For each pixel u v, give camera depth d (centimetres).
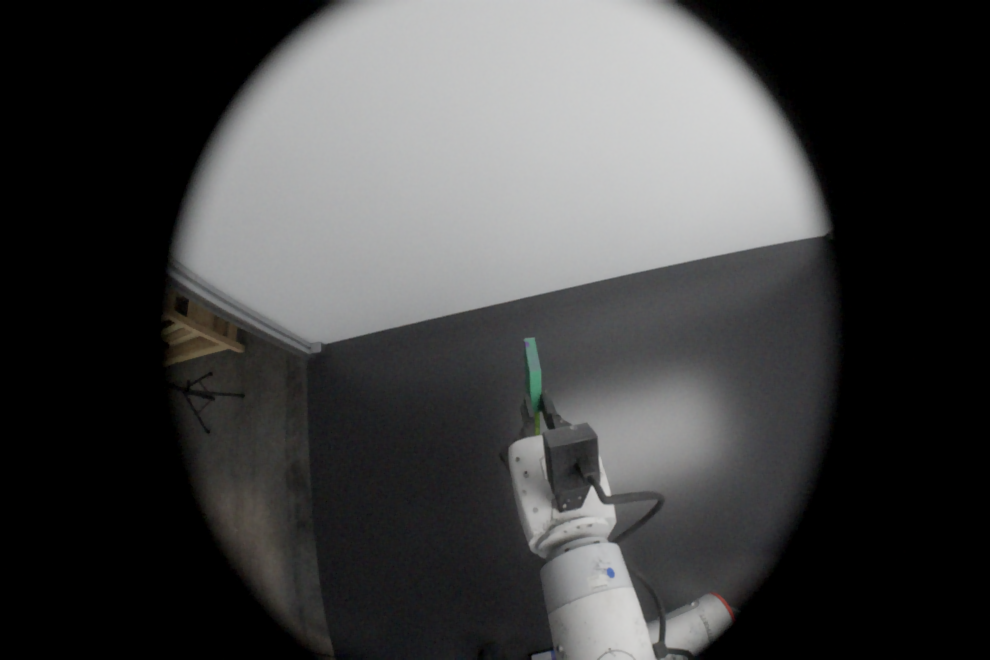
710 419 71.3
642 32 28.2
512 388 75.3
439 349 78.8
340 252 50.0
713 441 69.7
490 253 60.4
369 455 71.6
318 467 71.0
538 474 31.0
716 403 72.3
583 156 43.3
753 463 67.6
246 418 156.9
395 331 80.6
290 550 136.7
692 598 59.7
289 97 26.6
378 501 68.5
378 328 79.3
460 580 63.3
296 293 56.9
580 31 27.6
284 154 32.0
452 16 24.5
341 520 67.4
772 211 67.0
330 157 34.3
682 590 60.5
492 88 31.8
